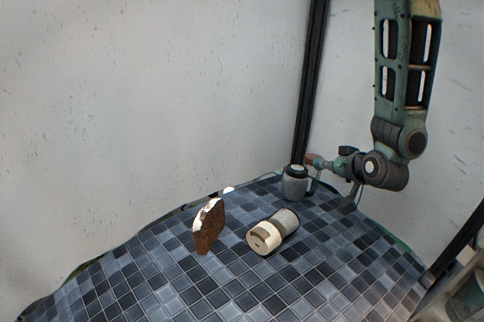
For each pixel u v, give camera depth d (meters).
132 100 0.259
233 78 0.312
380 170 0.280
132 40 0.161
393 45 0.109
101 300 0.428
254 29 0.218
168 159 0.420
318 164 0.435
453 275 0.594
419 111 0.173
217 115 0.383
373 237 0.515
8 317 0.385
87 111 0.221
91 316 0.412
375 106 0.213
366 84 0.291
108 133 0.283
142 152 0.365
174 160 0.431
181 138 0.391
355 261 0.475
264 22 0.209
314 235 0.505
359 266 0.470
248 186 0.590
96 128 0.257
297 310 0.420
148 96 0.270
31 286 0.390
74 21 0.089
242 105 0.383
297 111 0.447
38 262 0.362
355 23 0.182
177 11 0.145
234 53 0.258
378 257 0.485
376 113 0.223
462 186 0.287
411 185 0.392
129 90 0.239
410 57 0.110
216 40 0.221
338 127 0.441
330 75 0.327
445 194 0.335
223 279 0.447
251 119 0.429
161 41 0.186
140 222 0.499
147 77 0.236
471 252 0.469
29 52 0.089
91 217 0.393
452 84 0.161
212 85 0.311
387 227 0.527
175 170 0.455
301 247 0.487
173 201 0.525
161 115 0.321
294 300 0.429
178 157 0.430
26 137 0.188
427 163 0.322
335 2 0.158
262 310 0.419
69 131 0.228
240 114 0.403
